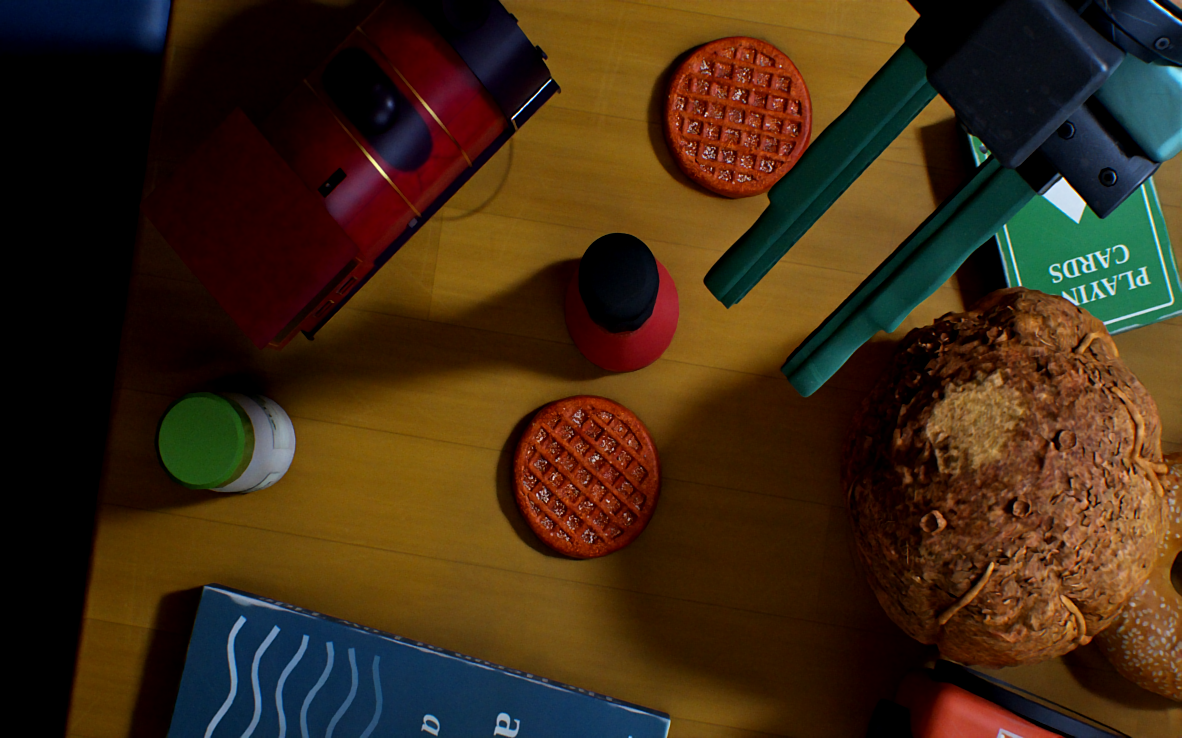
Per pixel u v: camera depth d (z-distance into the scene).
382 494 0.809
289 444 0.793
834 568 0.803
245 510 0.810
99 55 1.165
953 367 0.705
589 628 0.805
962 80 0.493
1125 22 0.479
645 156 0.811
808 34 0.811
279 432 0.773
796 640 0.803
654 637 0.804
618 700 0.798
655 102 0.812
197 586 0.809
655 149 0.811
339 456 0.810
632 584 0.805
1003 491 0.682
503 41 0.722
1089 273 0.786
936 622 0.721
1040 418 0.685
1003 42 0.484
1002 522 0.683
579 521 0.799
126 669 0.809
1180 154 0.806
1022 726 0.715
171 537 0.810
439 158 0.738
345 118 0.724
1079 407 0.689
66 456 1.156
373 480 0.809
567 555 0.806
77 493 1.157
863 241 0.808
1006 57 0.485
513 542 0.807
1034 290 0.735
